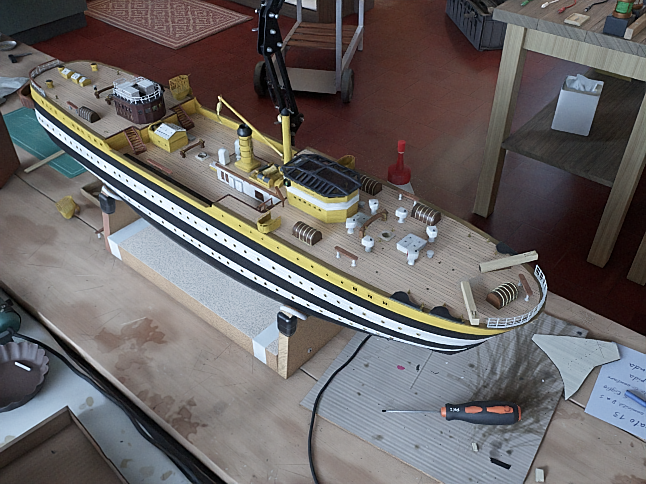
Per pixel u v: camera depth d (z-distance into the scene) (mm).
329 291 738
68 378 916
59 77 1106
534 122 2323
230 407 852
